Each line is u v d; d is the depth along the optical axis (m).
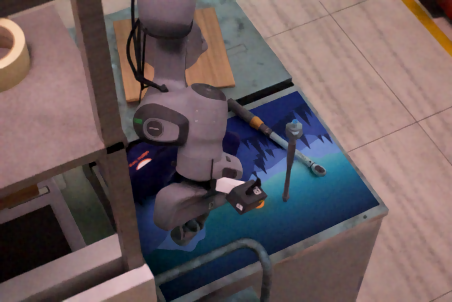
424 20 3.248
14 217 1.695
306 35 3.197
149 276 1.456
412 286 2.592
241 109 1.999
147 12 1.482
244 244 1.544
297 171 1.933
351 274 2.119
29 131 1.165
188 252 1.809
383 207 1.881
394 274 2.615
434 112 2.988
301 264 1.903
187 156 1.597
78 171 1.845
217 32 2.169
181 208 1.626
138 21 1.575
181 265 1.515
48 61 1.239
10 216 1.696
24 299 1.432
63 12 3.254
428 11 3.204
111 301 1.446
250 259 1.801
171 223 1.611
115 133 1.138
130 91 2.053
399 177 2.825
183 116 1.561
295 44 3.170
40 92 1.205
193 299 1.746
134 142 1.987
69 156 1.141
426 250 2.665
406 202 2.768
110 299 1.438
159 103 1.567
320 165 1.944
